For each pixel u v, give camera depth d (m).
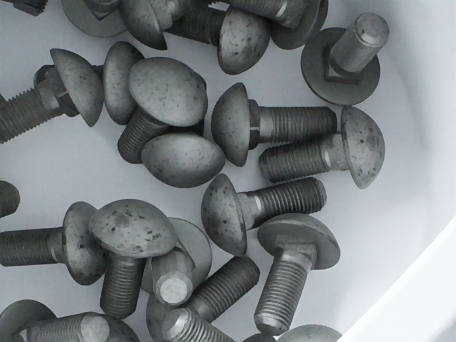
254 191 0.441
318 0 0.435
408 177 0.454
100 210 0.421
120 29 0.465
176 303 0.411
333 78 0.445
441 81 0.389
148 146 0.436
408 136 0.457
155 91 0.422
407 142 0.456
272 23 0.457
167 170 0.437
